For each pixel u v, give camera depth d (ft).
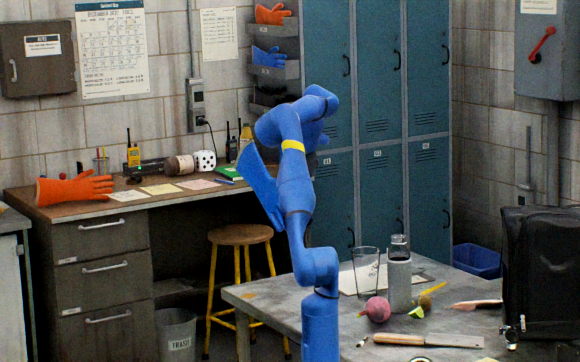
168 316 16.788
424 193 18.520
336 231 17.740
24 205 15.458
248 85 18.153
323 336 8.663
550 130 17.713
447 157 18.637
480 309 10.285
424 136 18.313
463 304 10.295
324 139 10.668
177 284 17.593
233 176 16.271
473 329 9.776
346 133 17.513
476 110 19.687
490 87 19.270
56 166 16.728
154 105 17.365
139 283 15.404
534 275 9.294
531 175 18.675
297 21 16.778
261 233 16.341
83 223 14.831
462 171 20.284
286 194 8.878
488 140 19.517
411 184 18.348
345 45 17.206
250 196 18.225
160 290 17.326
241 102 18.140
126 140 17.227
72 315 14.996
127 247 15.217
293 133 9.158
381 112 17.788
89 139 16.918
